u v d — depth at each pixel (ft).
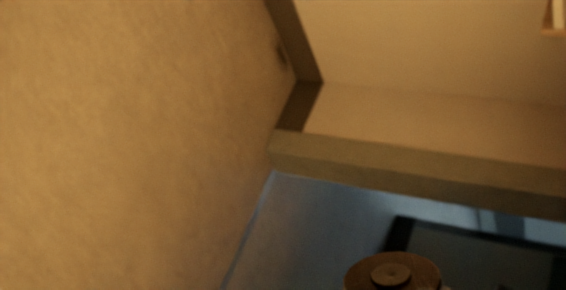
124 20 5.596
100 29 5.376
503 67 6.713
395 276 0.323
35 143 4.944
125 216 5.858
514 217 16.412
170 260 6.467
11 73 4.703
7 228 4.811
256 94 7.479
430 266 0.328
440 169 6.780
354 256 10.405
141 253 6.092
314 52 7.740
